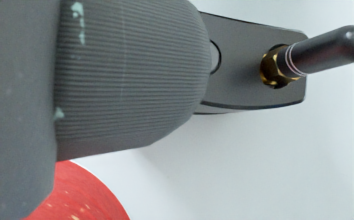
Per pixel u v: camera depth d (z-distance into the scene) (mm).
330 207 121
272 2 139
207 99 90
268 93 92
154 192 120
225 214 119
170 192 120
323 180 123
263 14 138
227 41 95
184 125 126
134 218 117
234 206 120
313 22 138
